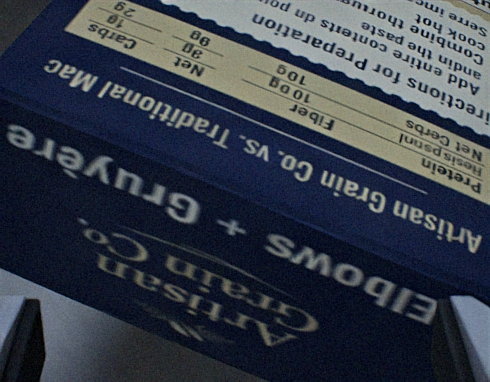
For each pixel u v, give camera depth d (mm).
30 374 138
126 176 187
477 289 182
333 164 194
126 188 189
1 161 193
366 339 194
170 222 191
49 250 203
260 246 188
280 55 216
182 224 190
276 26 224
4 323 136
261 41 218
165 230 192
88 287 206
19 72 188
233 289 196
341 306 191
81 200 193
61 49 197
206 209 187
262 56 214
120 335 304
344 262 185
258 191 183
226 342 205
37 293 287
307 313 194
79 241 200
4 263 209
